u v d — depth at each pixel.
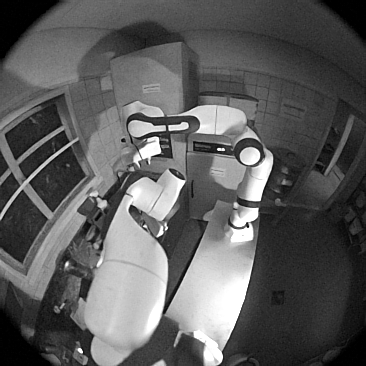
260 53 0.842
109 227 0.197
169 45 0.601
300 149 1.416
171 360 0.060
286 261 1.401
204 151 1.162
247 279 0.644
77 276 0.564
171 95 0.875
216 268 0.716
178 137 1.116
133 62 0.712
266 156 0.460
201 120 0.399
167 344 0.081
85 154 0.810
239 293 0.587
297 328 0.643
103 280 0.114
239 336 0.787
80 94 0.611
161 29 0.740
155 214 0.367
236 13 0.397
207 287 0.631
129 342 0.064
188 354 0.074
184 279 0.671
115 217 0.215
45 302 0.313
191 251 1.649
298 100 1.037
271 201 1.522
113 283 0.113
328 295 0.799
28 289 0.230
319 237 1.549
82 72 0.532
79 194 0.804
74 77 0.494
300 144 1.373
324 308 0.679
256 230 0.893
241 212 0.600
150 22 0.554
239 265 0.718
